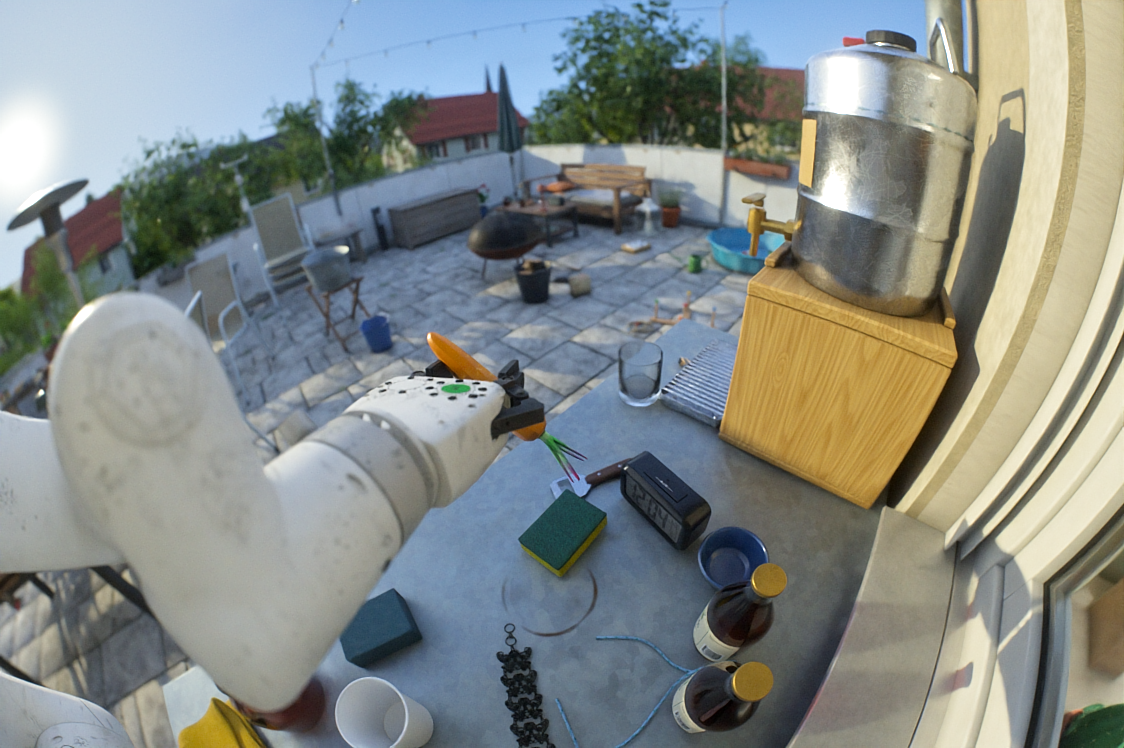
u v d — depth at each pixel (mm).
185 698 202
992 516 254
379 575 138
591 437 640
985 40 231
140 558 51
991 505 261
